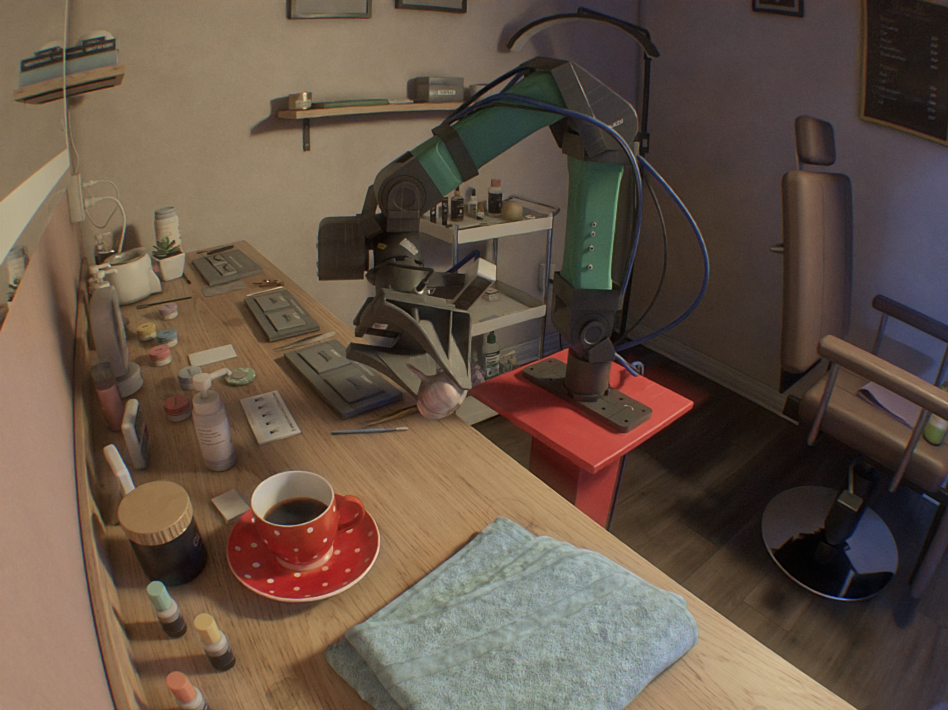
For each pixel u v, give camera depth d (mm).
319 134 1690
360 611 471
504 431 2143
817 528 1523
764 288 2199
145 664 378
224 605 458
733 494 1787
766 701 360
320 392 792
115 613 390
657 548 1581
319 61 1582
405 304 556
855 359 1092
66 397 595
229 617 446
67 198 1017
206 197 1548
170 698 354
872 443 1154
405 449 698
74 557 375
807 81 1733
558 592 460
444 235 1728
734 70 1994
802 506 1653
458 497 621
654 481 1870
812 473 1859
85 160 1263
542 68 569
